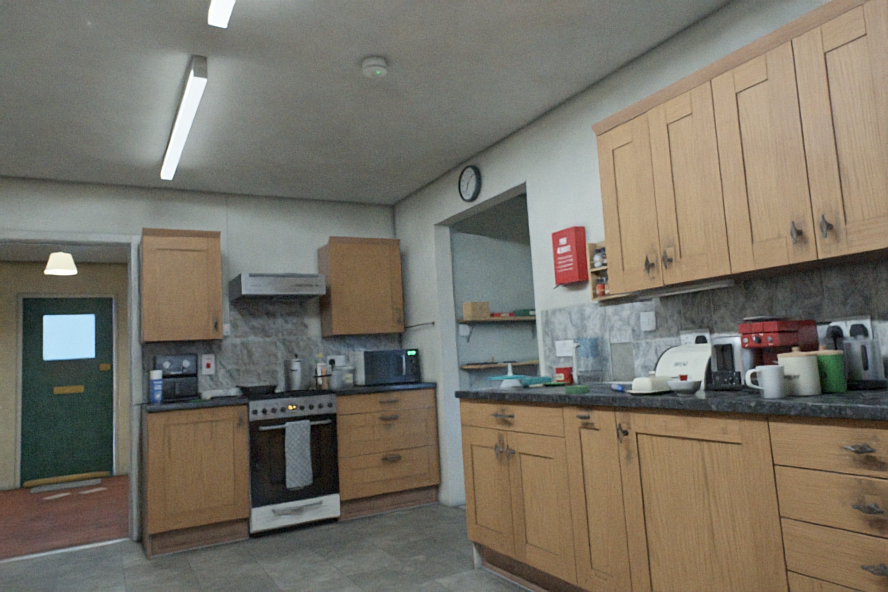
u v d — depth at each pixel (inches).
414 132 148.08
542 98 133.03
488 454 121.04
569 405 99.69
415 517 171.20
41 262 277.29
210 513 154.70
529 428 108.99
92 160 154.50
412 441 182.65
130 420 172.05
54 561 152.41
